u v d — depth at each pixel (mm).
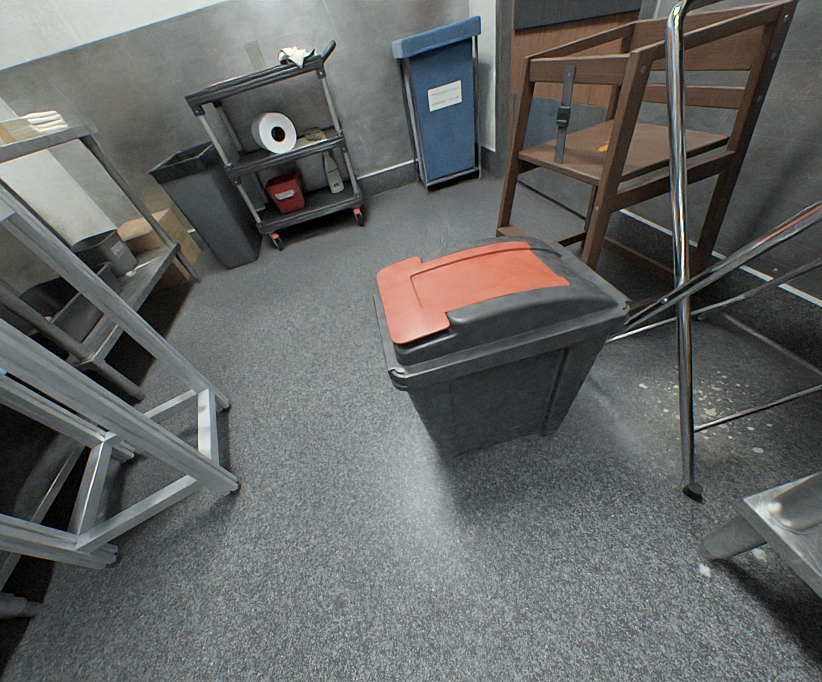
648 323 1007
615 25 1070
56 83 1665
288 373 1212
